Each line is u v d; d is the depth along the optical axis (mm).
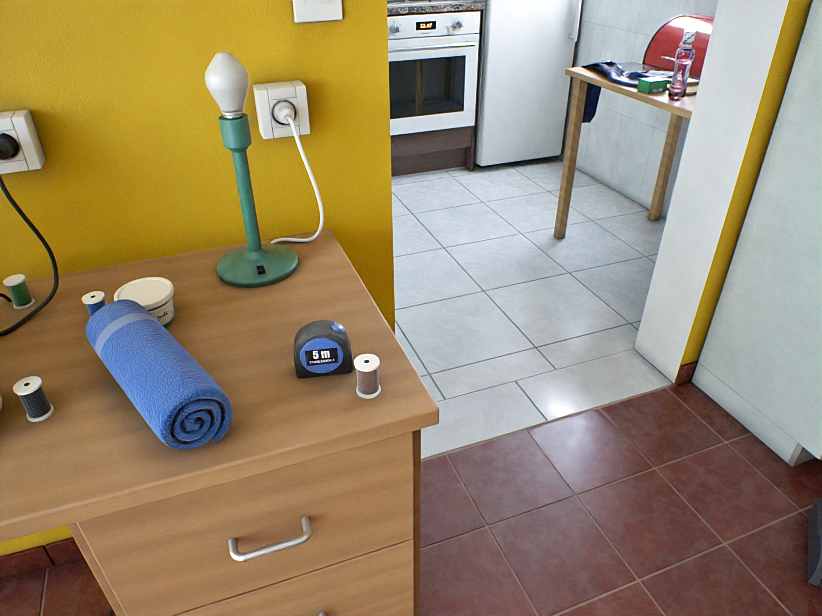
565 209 2639
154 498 608
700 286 1677
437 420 699
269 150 1033
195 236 1067
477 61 3089
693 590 1279
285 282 935
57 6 817
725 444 1641
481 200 3110
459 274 2460
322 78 1001
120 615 735
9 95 852
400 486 764
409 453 736
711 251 1613
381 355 774
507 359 1979
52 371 753
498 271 2477
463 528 1428
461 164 3499
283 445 642
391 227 1202
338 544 783
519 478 1555
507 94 3242
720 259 1626
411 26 2876
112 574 666
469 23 2968
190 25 890
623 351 2010
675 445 1642
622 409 1769
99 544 636
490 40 3047
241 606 780
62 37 839
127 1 845
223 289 919
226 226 1078
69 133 907
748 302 1600
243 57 940
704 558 1345
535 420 1736
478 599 1274
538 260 2553
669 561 1341
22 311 873
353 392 714
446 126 3221
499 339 2075
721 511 1453
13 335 821
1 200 921
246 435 655
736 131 1456
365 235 1190
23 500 580
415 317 2196
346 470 712
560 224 2674
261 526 711
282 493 694
